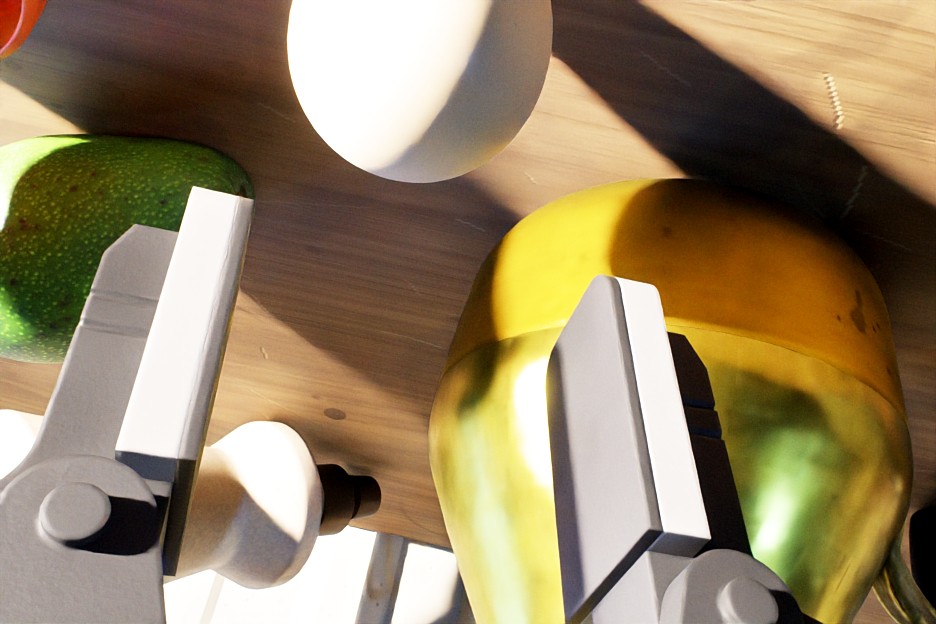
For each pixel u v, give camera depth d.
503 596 0.198
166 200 0.222
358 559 0.500
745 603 0.085
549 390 0.127
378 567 0.506
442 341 0.314
